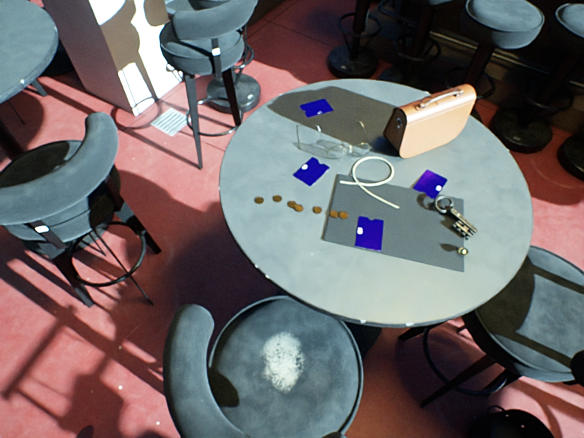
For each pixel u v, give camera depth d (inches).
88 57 94.78
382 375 67.39
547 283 43.94
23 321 71.36
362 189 39.17
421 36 97.01
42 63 50.26
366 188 39.26
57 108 104.32
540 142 96.95
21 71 48.94
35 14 56.53
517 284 43.78
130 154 95.45
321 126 44.46
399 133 39.18
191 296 74.84
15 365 66.99
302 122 44.77
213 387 37.25
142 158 94.79
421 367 68.29
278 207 37.83
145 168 92.99
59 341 69.46
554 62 102.56
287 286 33.13
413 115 37.29
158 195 88.48
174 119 103.56
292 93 47.68
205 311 33.50
